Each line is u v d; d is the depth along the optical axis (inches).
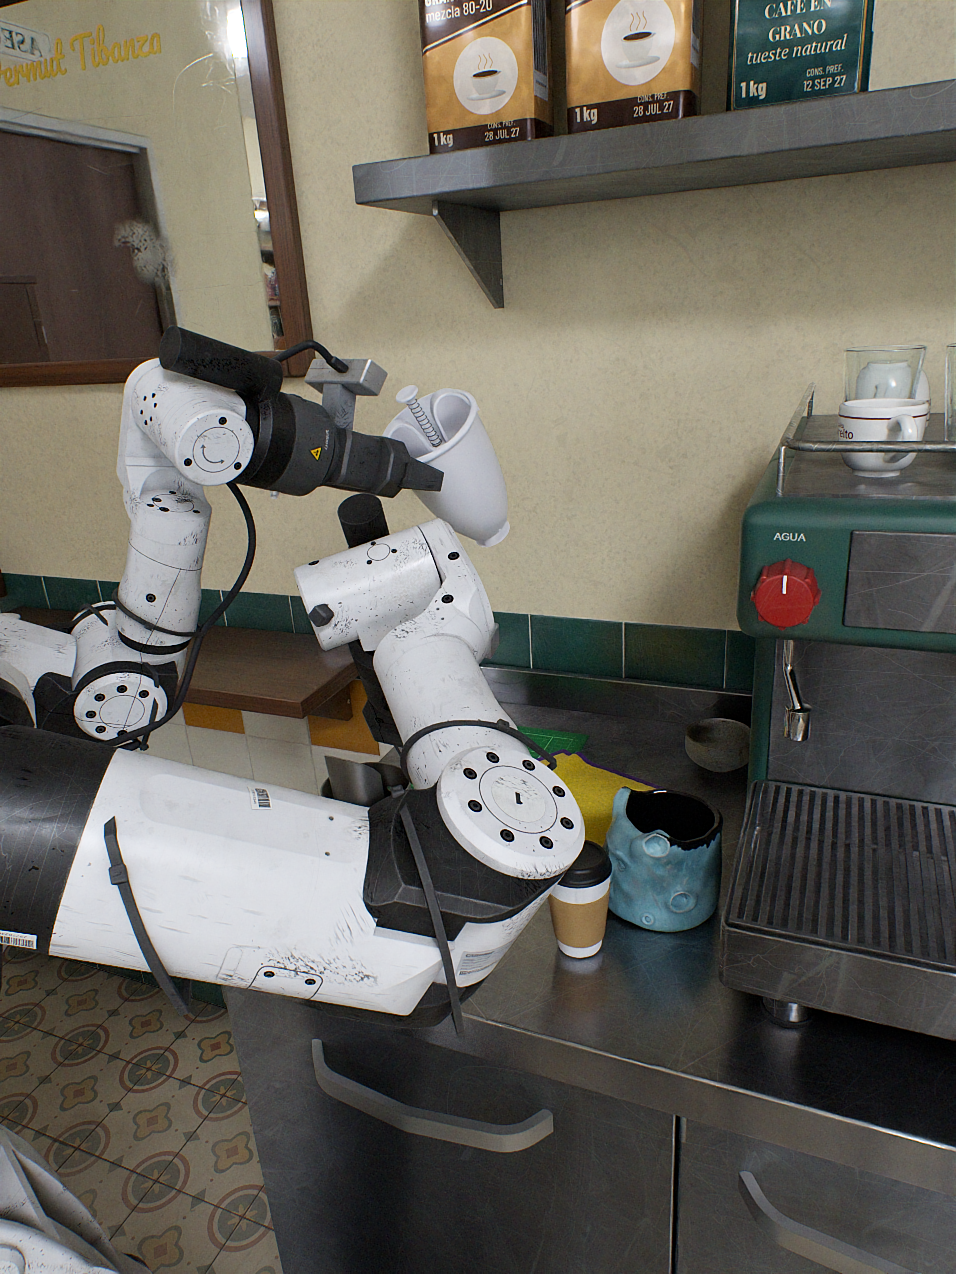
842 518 23.14
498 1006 31.13
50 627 31.88
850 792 33.41
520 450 49.55
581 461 48.39
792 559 23.93
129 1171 64.71
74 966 86.11
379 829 15.32
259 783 15.64
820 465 27.91
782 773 34.16
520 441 49.36
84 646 31.10
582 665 52.78
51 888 13.14
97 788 13.80
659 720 51.23
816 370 42.21
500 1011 30.90
